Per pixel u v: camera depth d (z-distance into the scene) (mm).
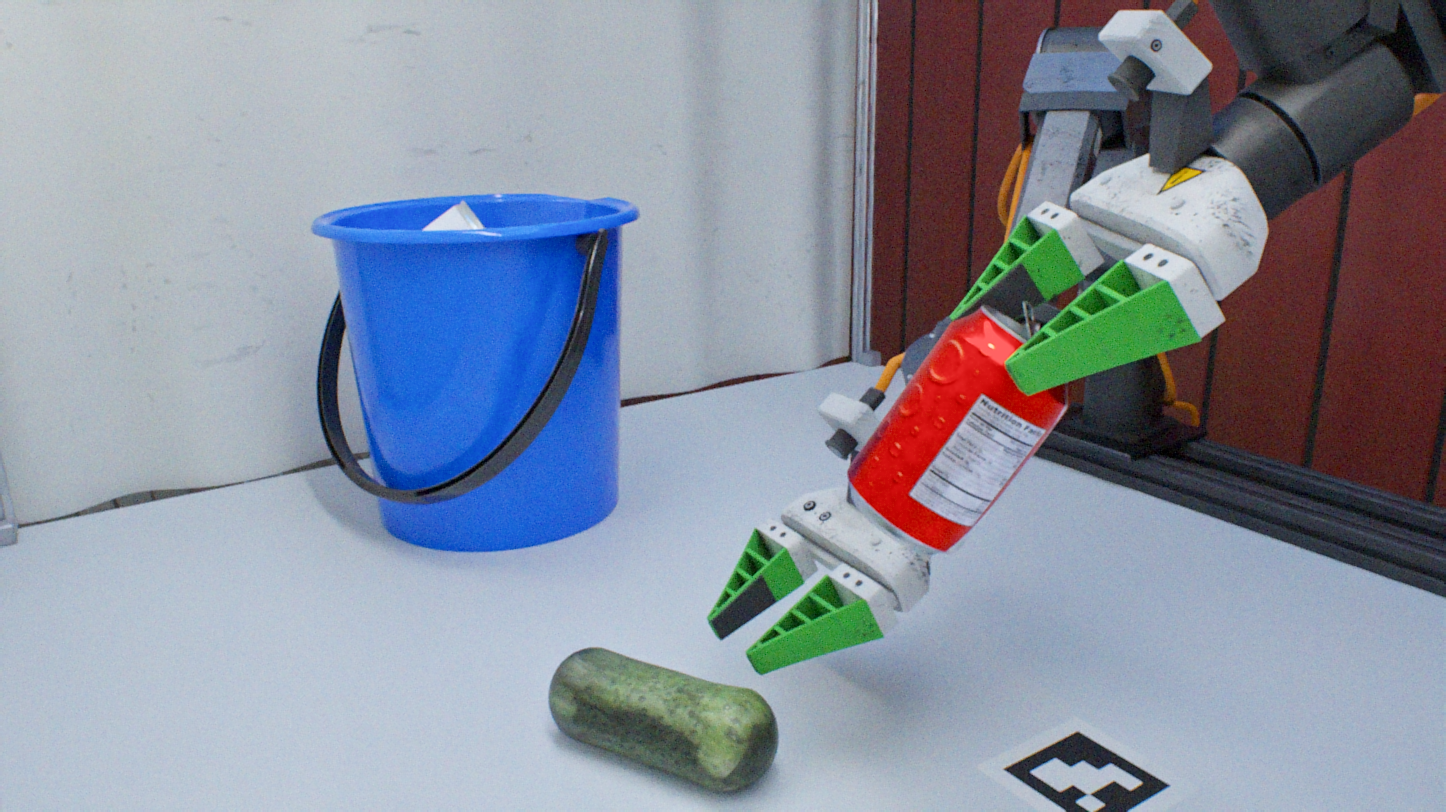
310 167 1022
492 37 1089
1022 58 1621
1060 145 753
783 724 635
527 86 1129
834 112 1368
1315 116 440
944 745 611
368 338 840
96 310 955
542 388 796
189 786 579
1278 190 449
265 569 846
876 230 1963
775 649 597
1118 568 829
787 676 686
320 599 796
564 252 824
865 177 1364
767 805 563
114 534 914
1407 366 1231
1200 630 732
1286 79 449
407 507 878
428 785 581
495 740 622
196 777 587
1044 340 448
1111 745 607
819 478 1028
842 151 1393
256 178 991
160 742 619
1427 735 605
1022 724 630
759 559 656
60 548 886
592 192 1205
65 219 921
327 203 1039
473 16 1072
